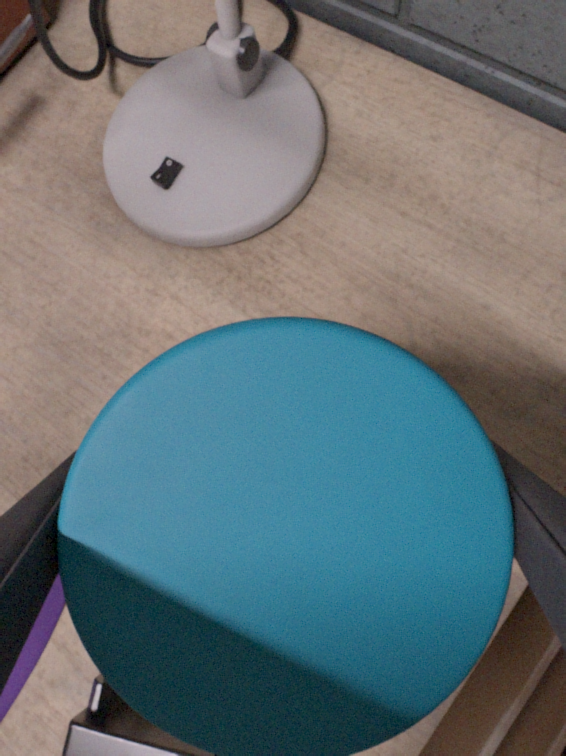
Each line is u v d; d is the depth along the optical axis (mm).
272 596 85
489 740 398
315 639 85
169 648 85
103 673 85
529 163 326
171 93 352
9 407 340
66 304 351
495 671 447
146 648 85
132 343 337
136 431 83
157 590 84
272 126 335
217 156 333
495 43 308
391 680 86
